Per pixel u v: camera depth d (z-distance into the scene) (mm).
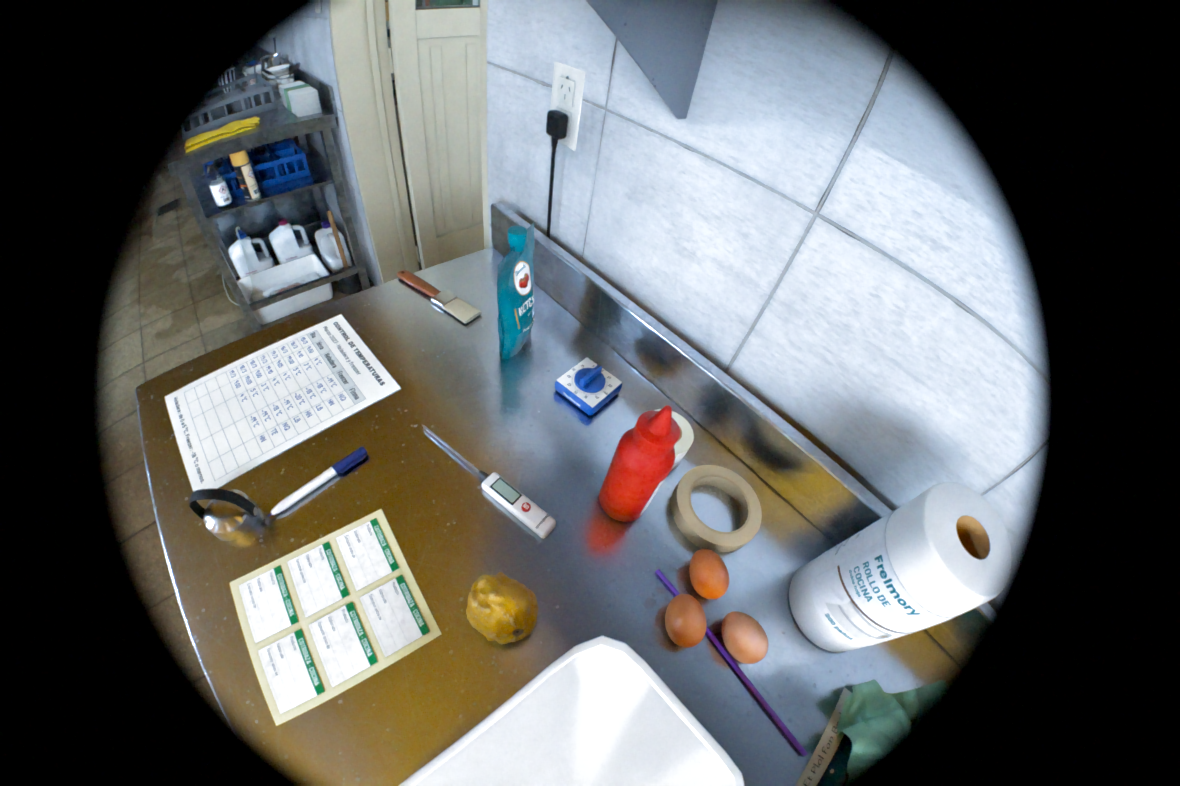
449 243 1987
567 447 572
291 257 2024
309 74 1448
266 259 1958
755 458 567
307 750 322
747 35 370
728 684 407
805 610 436
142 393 536
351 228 1765
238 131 1260
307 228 2113
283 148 1688
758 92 394
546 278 760
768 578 486
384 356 638
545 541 486
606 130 569
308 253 2075
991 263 305
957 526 325
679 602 425
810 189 405
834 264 423
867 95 321
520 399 615
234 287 1574
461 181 1815
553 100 612
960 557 285
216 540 431
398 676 380
